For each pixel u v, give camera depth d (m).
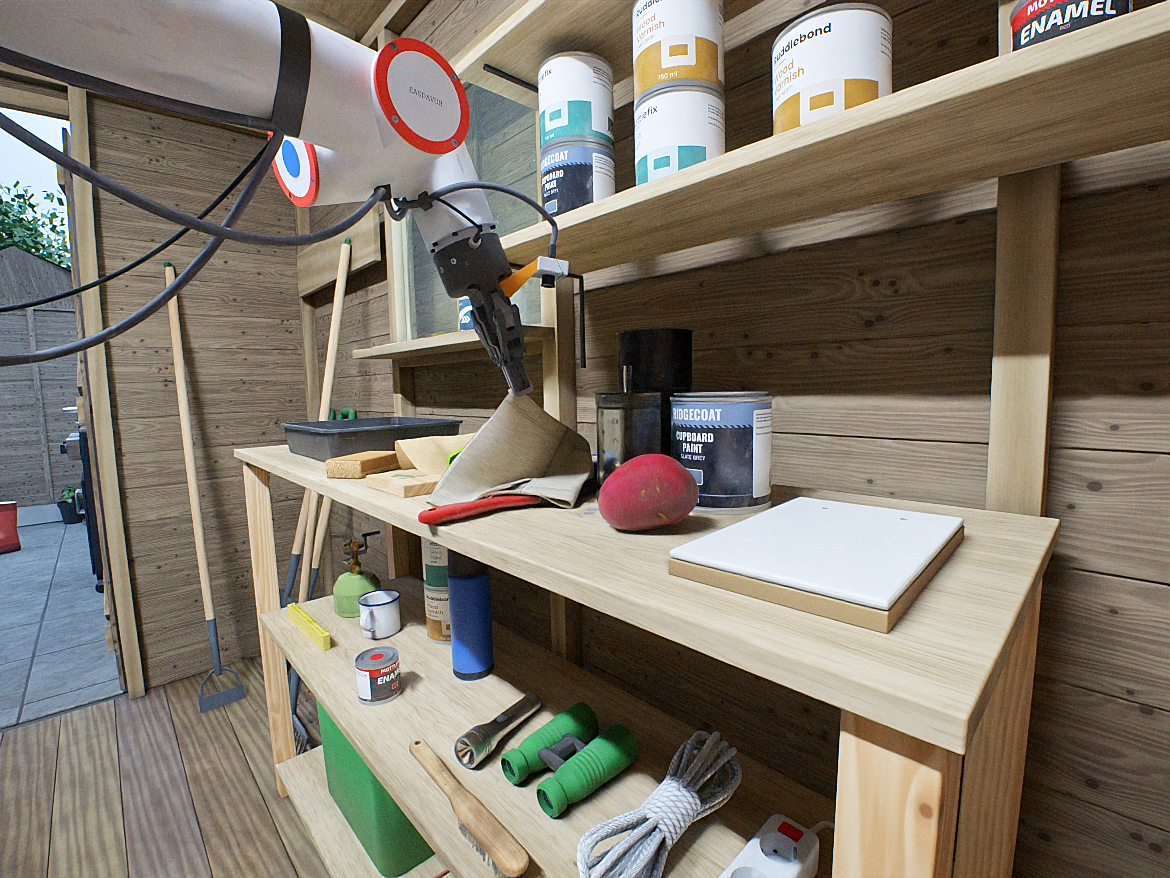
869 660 0.246
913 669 0.236
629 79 0.853
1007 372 0.496
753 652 0.268
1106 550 0.485
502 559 0.430
